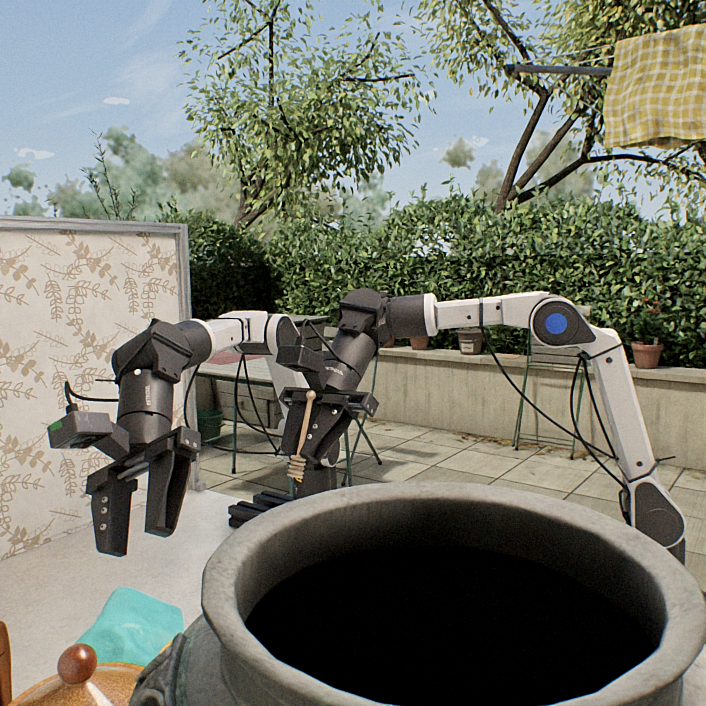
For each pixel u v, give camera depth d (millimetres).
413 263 5099
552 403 4189
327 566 521
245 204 8044
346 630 553
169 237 1369
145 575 1060
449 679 557
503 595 538
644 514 817
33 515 1164
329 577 531
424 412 4772
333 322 5531
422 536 487
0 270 1086
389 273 5251
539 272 4701
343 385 836
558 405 4167
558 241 4404
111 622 812
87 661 482
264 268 6218
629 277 4185
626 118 1722
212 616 312
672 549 833
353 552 476
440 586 552
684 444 3754
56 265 1166
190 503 1374
